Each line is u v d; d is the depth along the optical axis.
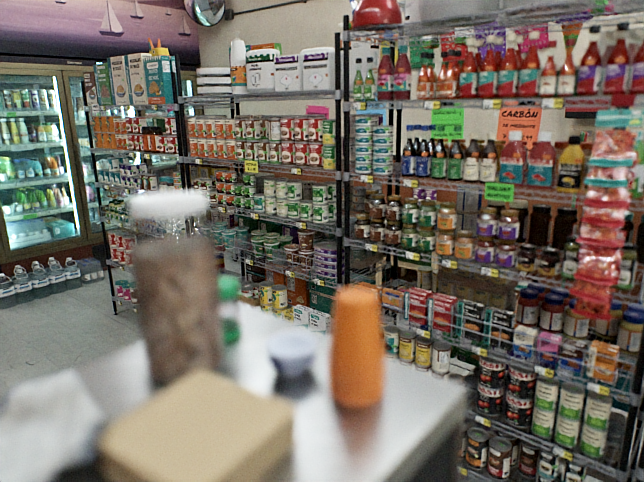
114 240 3.836
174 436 0.538
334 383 0.674
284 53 4.795
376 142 2.006
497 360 1.904
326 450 0.578
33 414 0.651
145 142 3.193
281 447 0.563
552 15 1.706
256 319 0.936
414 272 4.356
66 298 4.439
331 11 4.330
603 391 1.614
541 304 2.071
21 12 4.225
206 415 0.573
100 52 4.785
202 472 0.484
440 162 1.843
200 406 0.591
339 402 0.671
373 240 2.125
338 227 2.242
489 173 1.728
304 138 2.292
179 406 0.591
